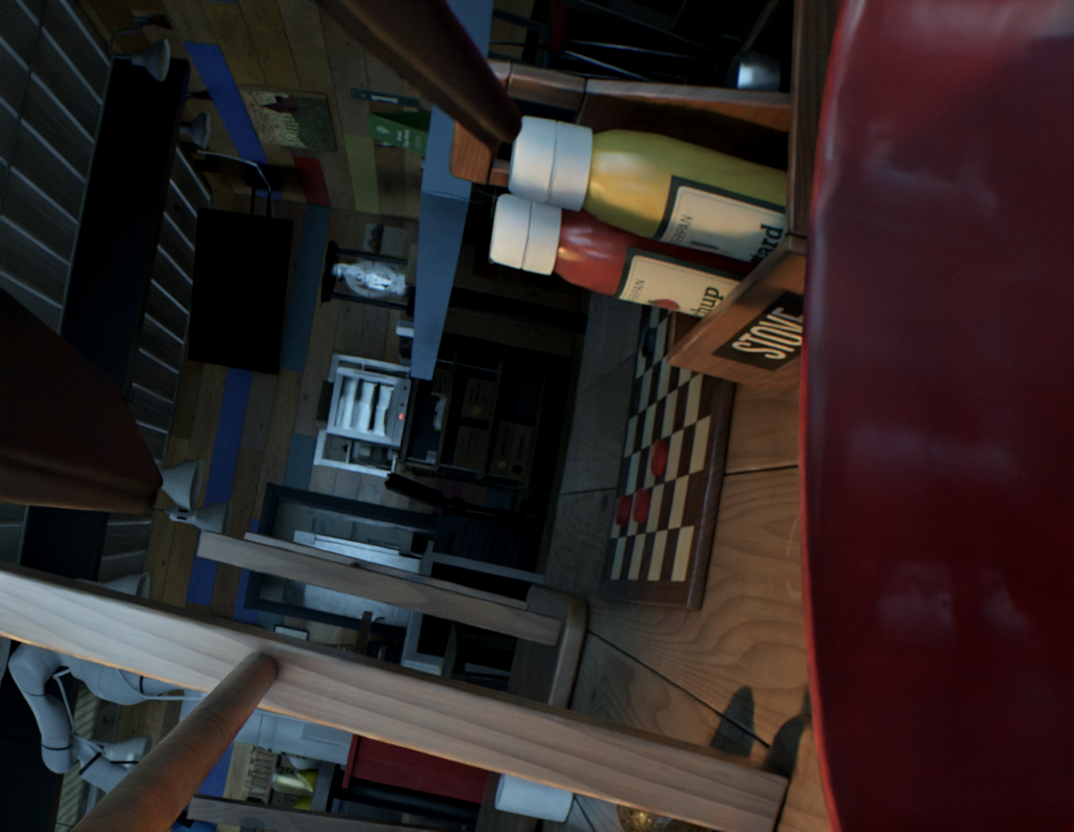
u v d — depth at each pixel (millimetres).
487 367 8360
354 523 14854
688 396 853
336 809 6749
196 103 7381
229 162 8772
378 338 9608
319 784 2601
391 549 11617
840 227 211
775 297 471
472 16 2047
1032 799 152
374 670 507
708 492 760
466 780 2035
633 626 986
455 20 55
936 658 179
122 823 254
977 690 172
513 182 493
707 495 760
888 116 202
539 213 581
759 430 681
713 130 465
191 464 5921
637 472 1026
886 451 202
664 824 607
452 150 588
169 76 6551
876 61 199
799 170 410
